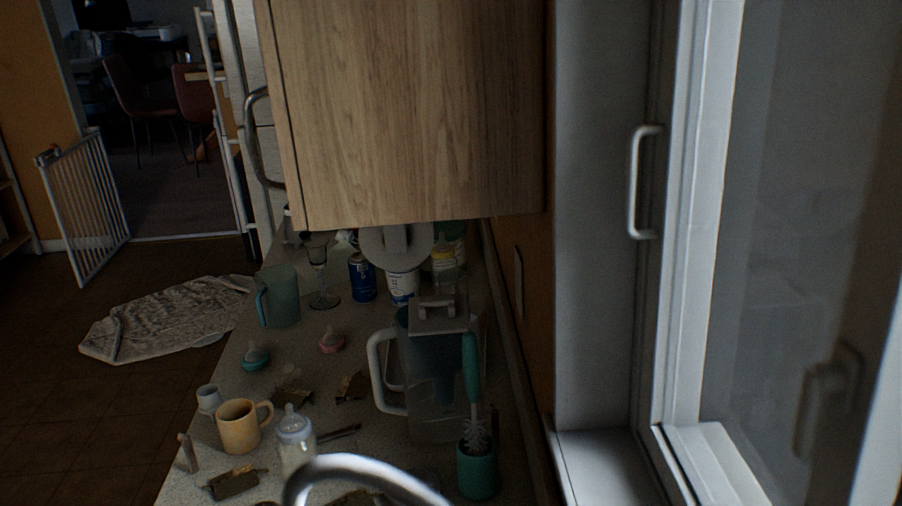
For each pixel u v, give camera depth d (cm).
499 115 81.9
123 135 702.2
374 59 78.4
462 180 85.1
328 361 146.7
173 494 114.6
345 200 85.5
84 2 679.6
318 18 76.3
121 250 437.5
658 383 83.6
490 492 108.5
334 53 77.9
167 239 447.9
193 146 555.4
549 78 77.8
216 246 433.5
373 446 121.7
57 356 328.4
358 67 78.7
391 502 107.5
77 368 317.9
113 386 302.9
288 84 79.1
